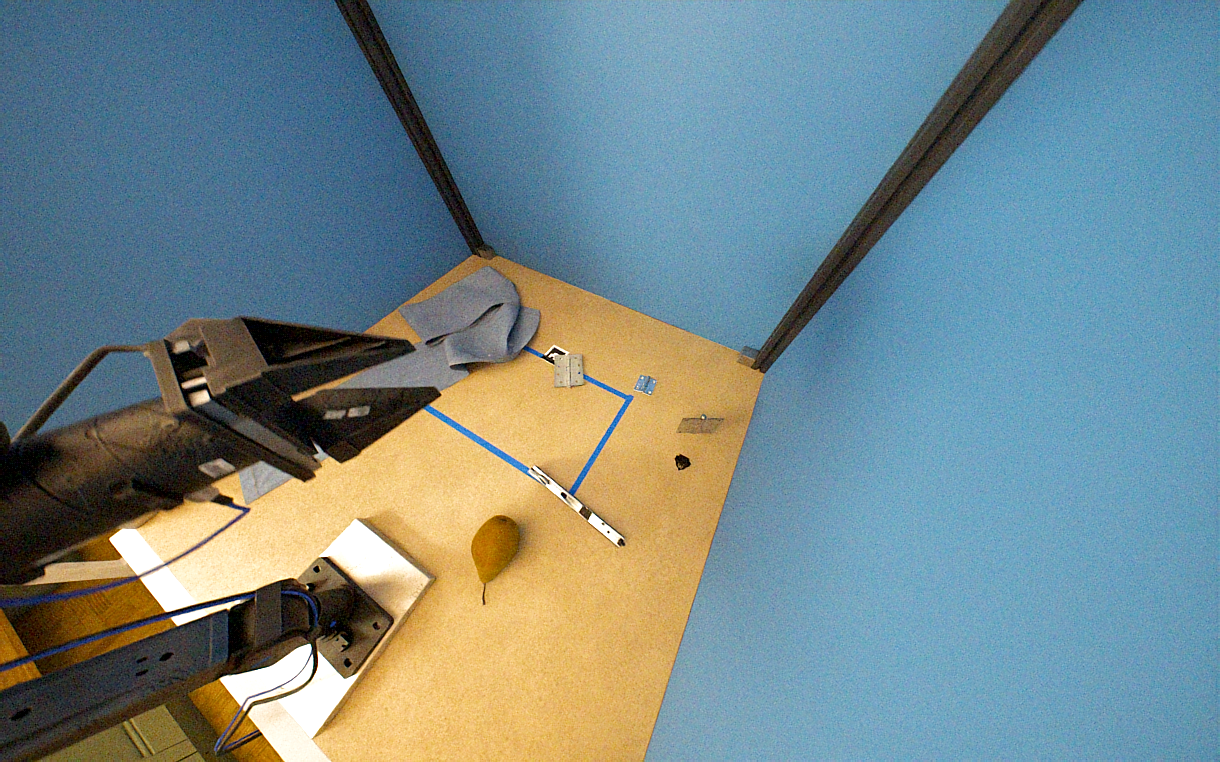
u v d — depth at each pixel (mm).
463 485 555
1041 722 91
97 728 240
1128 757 75
